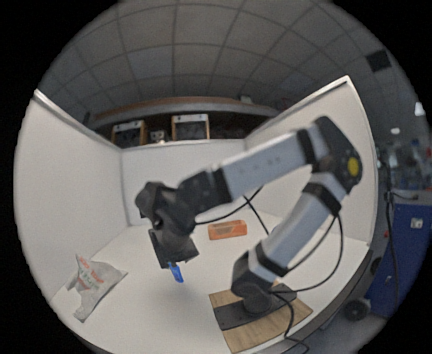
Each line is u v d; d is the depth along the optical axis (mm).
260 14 427
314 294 204
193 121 1378
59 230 192
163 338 117
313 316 138
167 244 227
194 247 301
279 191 893
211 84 1774
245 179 177
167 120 1577
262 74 1544
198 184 179
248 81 1745
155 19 341
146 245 612
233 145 1277
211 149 1211
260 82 1765
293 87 1805
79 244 305
